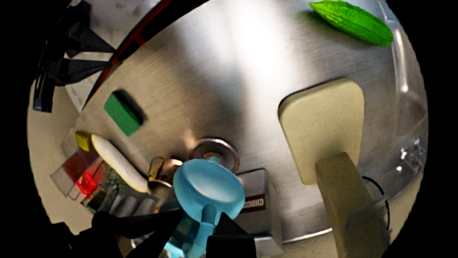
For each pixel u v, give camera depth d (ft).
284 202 1.427
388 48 0.571
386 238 0.198
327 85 0.738
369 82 0.742
